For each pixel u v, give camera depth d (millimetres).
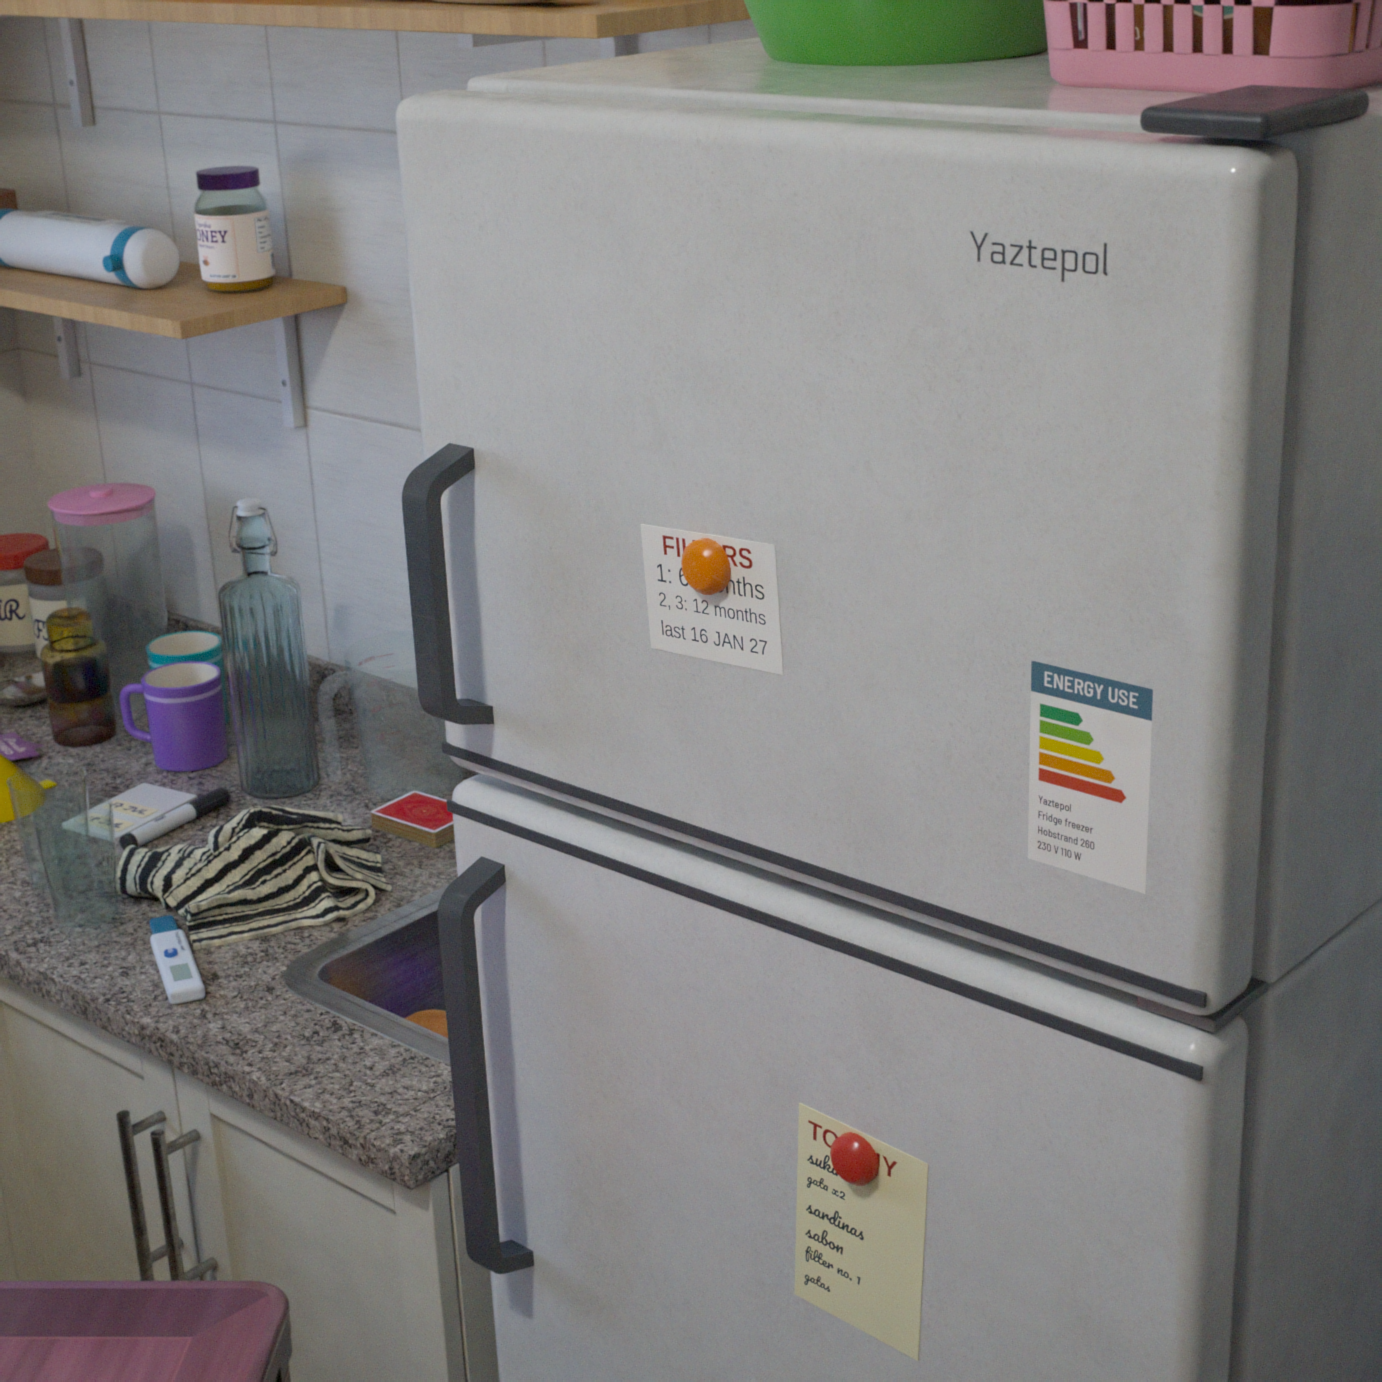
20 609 2707
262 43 2299
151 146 2474
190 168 2439
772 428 1204
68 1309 1664
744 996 1351
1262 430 1032
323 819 2159
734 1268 1433
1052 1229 1239
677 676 1308
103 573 2796
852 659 1214
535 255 1285
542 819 1436
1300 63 1115
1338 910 1217
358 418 2374
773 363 1190
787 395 1190
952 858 1208
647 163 1207
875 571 1185
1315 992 1217
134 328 2231
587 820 1421
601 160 1229
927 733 1194
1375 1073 1309
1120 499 1071
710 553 1249
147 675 2374
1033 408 1088
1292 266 1022
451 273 1336
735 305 1195
